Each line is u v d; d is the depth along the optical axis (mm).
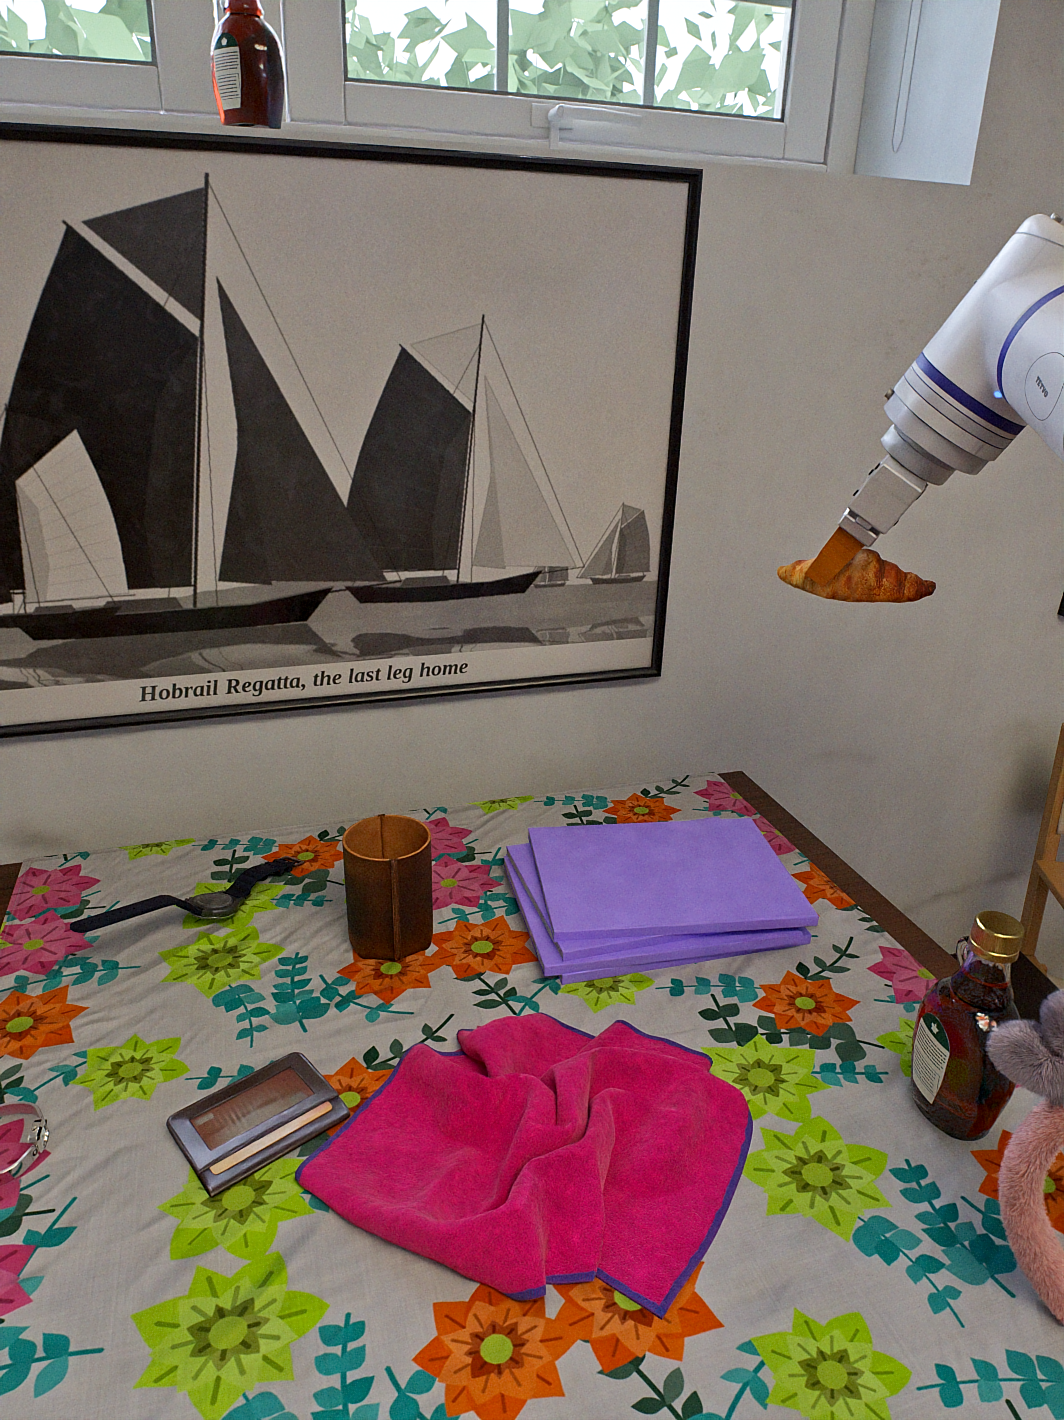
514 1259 512
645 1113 613
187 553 993
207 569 1005
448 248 953
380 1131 615
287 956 784
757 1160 604
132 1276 519
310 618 1060
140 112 1035
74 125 831
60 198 839
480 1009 731
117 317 889
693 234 1013
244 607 1033
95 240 860
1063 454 597
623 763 1278
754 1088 661
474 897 871
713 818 961
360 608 1073
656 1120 603
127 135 830
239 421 958
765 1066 681
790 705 1325
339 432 991
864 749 1399
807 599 1264
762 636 1266
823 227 1073
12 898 850
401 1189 572
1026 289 641
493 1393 467
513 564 1107
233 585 1020
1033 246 645
